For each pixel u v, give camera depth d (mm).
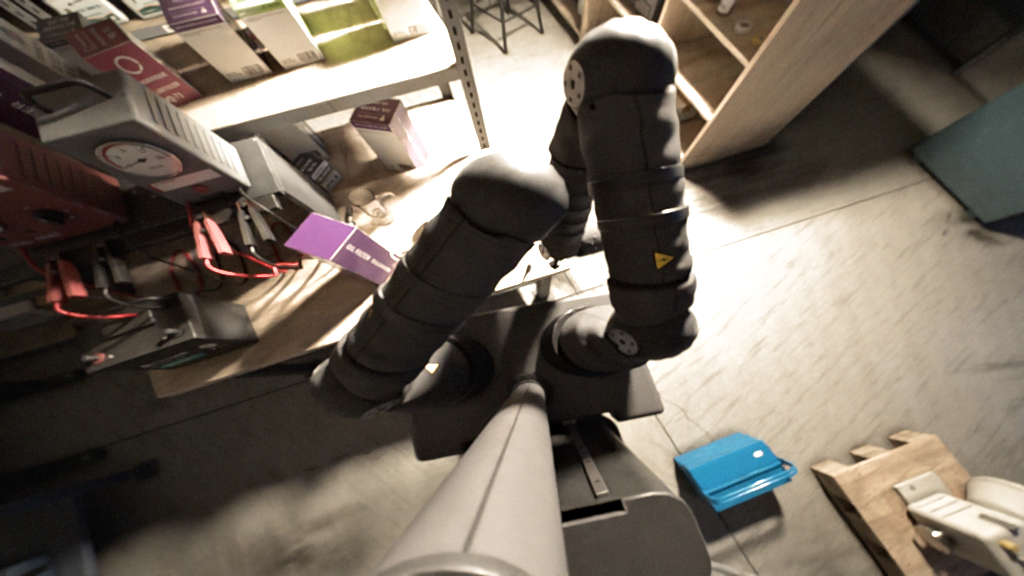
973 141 1602
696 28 1508
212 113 818
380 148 1119
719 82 1508
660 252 343
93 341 808
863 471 1356
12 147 621
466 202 253
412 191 1129
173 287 1048
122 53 693
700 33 1543
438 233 273
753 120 1559
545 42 2085
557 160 417
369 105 1008
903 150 1875
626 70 268
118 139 580
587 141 316
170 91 788
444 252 273
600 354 489
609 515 268
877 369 1575
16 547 1213
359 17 894
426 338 329
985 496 1197
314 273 1057
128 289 1028
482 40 2091
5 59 737
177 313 825
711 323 1634
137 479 1466
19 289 1149
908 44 2067
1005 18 1785
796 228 1759
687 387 1559
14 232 693
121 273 725
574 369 558
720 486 1287
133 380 1579
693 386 1560
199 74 848
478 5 2125
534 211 252
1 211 640
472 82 910
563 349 553
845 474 1353
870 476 1351
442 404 565
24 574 1125
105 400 1557
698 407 1536
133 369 868
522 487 115
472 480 116
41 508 1245
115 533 1420
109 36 686
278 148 1162
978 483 1247
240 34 766
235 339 923
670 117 293
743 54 1194
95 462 1490
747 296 1667
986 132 1552
